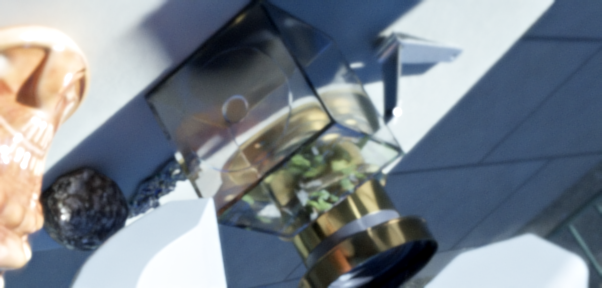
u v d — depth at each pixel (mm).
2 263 441
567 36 2008
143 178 605
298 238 632
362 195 619
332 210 616
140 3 464
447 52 626
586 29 2019
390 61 572
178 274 264
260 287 2457
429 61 623
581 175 2820
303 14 530
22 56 442
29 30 438
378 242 595
